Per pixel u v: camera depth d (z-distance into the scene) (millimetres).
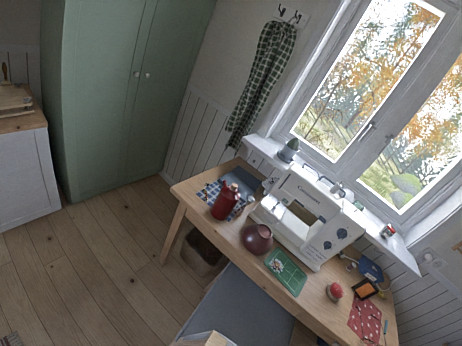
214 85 1235
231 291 791
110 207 1330
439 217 776
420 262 844
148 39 877
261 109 1022
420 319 900
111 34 726
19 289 694
